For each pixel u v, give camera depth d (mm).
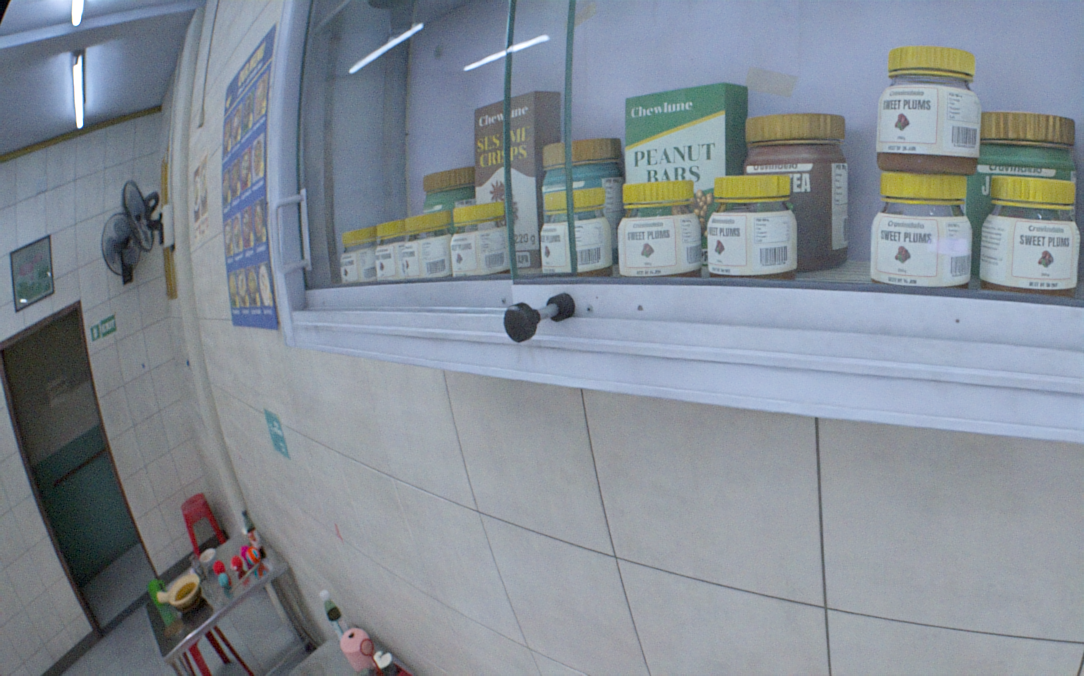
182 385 1868
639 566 757
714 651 777
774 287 315
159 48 739
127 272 1237
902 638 682
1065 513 579
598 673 890
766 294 316
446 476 835
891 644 690
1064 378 285
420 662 1207
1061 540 589
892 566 649
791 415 618
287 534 1391
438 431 803
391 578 1073
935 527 619
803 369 317
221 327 1160
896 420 311
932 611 657
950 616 654
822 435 616
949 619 656
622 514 731
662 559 739
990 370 294
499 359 375
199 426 1812
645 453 686
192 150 1018
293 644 1835
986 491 592
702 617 758
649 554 743
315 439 1009
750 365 324
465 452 795
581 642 870
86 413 1204
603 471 715
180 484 1926
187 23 771
